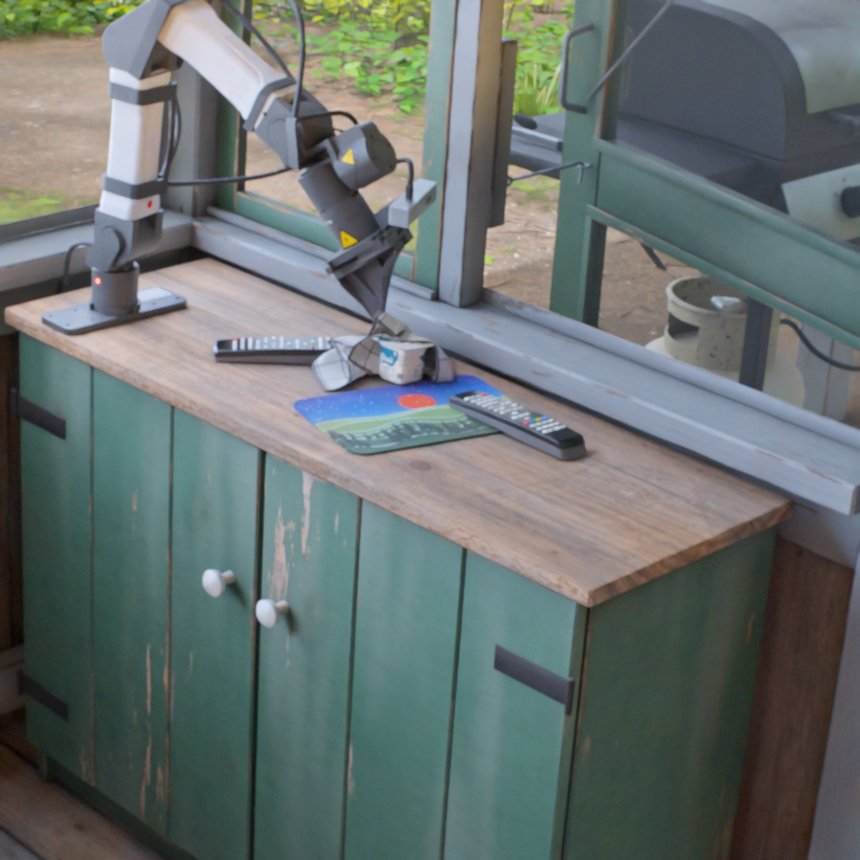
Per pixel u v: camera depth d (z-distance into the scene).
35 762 3.236
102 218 2.818
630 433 2.638
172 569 2.781
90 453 2.852
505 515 2.402
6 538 3.192
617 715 2.400
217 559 2.707
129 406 2.762
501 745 2.418
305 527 2.569
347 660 2.574
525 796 2.410
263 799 2.764
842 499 2.433
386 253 2.666
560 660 2.319
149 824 2.971
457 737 2.467
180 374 2.720
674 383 2.675
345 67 7.048
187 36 2.666
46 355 2.869
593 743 2.384
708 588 2.451
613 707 2.389
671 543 2.363
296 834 2.733
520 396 2.724
